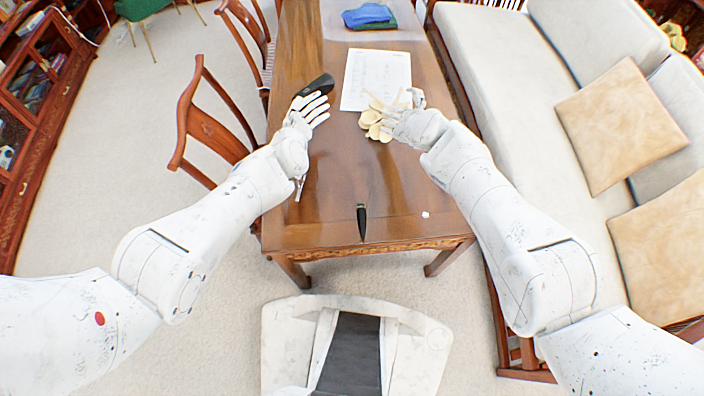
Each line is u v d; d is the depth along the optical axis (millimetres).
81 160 1526
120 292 217
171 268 287
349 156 856
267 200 515
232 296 1221
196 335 1142
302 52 1046
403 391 748
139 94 1742
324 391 436
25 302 115
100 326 175
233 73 1771
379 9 1125
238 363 1103
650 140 724
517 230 304
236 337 1149
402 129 690
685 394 90
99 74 1890
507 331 1071
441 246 875
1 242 1102
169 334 1135
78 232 1320
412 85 973
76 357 142
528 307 249
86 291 181
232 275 1259
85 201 1402
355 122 905
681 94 644
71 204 1393
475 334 1154
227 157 843
